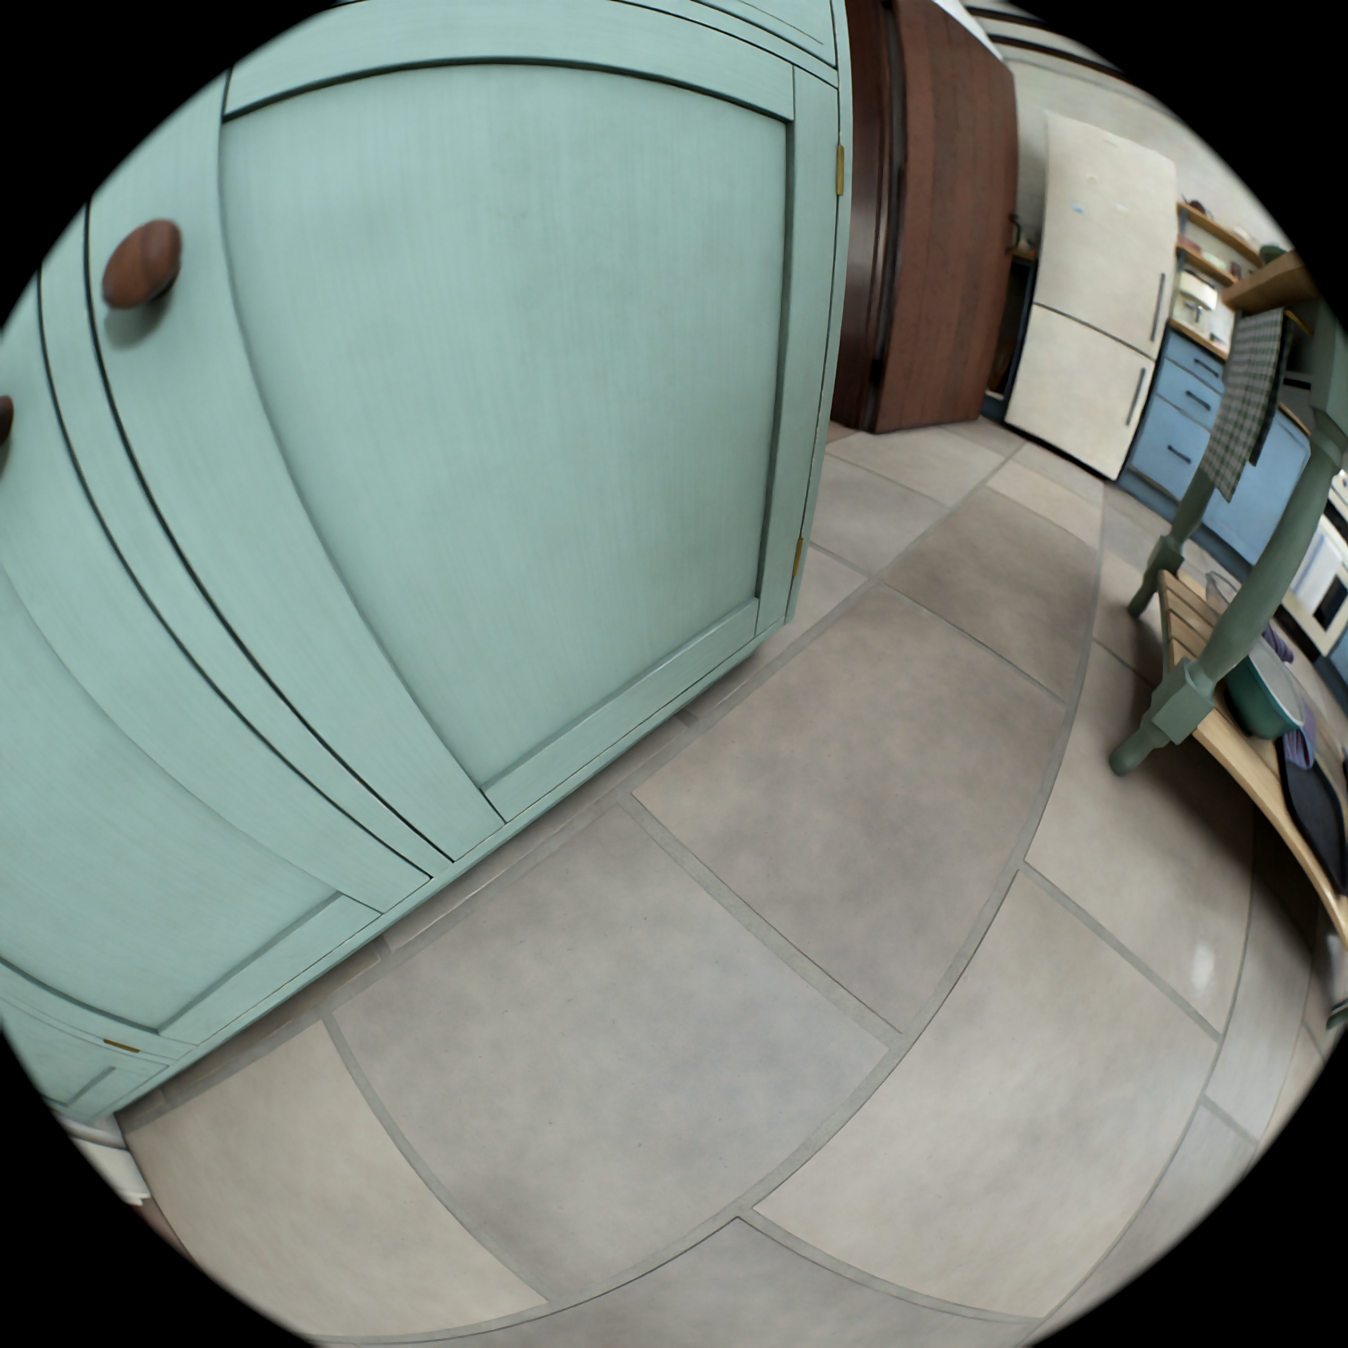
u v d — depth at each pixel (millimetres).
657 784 547
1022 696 613
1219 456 298
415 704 263
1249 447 202
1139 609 727
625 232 173
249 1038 284
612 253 179
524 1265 167
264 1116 217
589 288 187
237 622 152
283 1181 157
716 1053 349
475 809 360
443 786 318
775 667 666
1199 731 348
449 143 85
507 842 498
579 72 78
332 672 207
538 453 236
